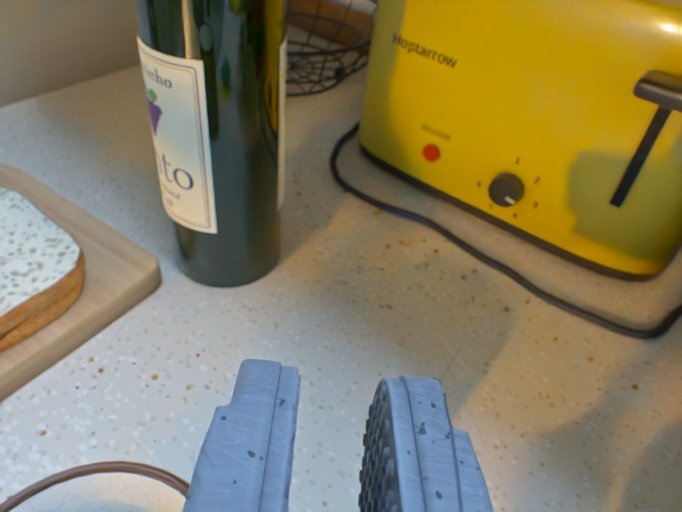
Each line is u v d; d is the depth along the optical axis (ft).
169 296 1.174
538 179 1.256
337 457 0.935
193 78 0.878
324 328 1.142
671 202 1.134
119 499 0.613
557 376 1.097
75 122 1.662
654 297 1.288
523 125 1.222
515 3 1.119
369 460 0.358
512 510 0.891
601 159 1.152
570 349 1.151
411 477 0.269
